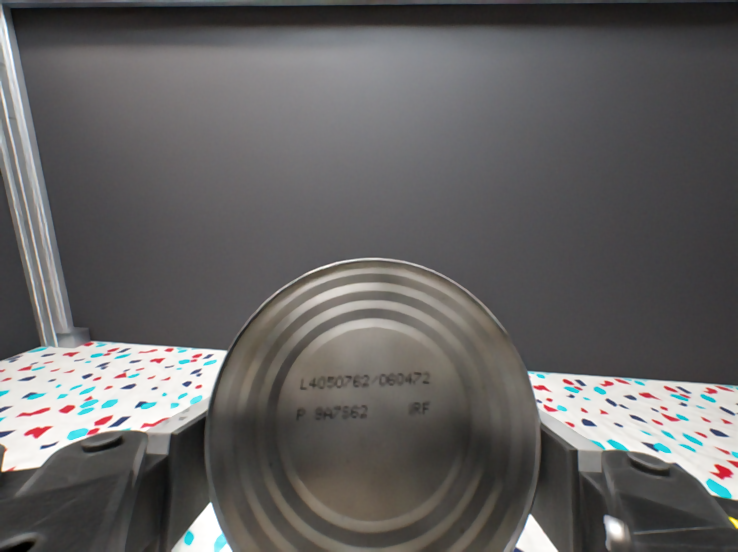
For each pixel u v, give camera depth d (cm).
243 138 53.5
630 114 48.2
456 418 6.2
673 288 53.7
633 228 52.0
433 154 51.7
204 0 47.9
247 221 56.8
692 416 46.9
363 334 6.7
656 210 51.1
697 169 49.3
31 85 54.2
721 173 49.1
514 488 5.8
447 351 6.6
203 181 55.7
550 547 27.0
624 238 52.4
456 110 50.0
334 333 6.7
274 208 55.8
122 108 53.9
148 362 57.1
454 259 55.4
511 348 6.7
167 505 5.2
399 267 7.2
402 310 6.8
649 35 45.8
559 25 46.3
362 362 6.5
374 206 54.4
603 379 57.3
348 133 52.0
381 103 50.6
